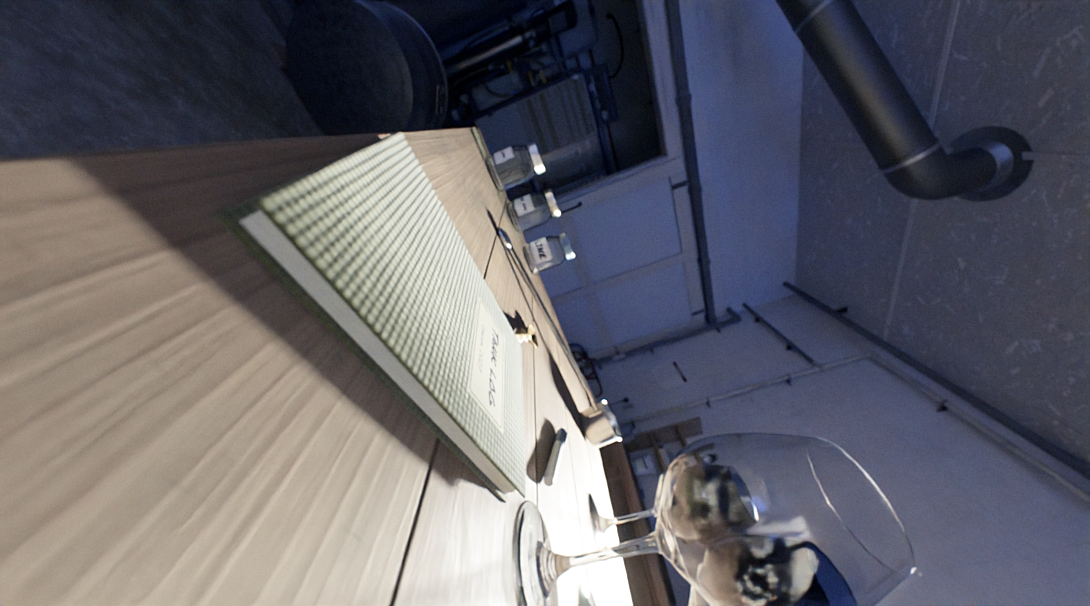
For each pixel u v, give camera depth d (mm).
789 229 2862
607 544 518
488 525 190
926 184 1499
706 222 2779
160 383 74
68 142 708
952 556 1484
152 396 72
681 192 2583
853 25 1441
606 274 2940
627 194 2594
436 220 227
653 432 2335
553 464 331
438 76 1626
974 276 1697
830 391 2294
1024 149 1368
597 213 2660
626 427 2642
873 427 2018
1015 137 1381
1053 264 1402
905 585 1464
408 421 153
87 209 72
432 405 161
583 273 2901
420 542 135
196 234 92
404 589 119
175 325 80
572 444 513
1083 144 1219
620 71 3972
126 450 66
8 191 62
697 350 3048
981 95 1444
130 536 63
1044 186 1351
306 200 114
